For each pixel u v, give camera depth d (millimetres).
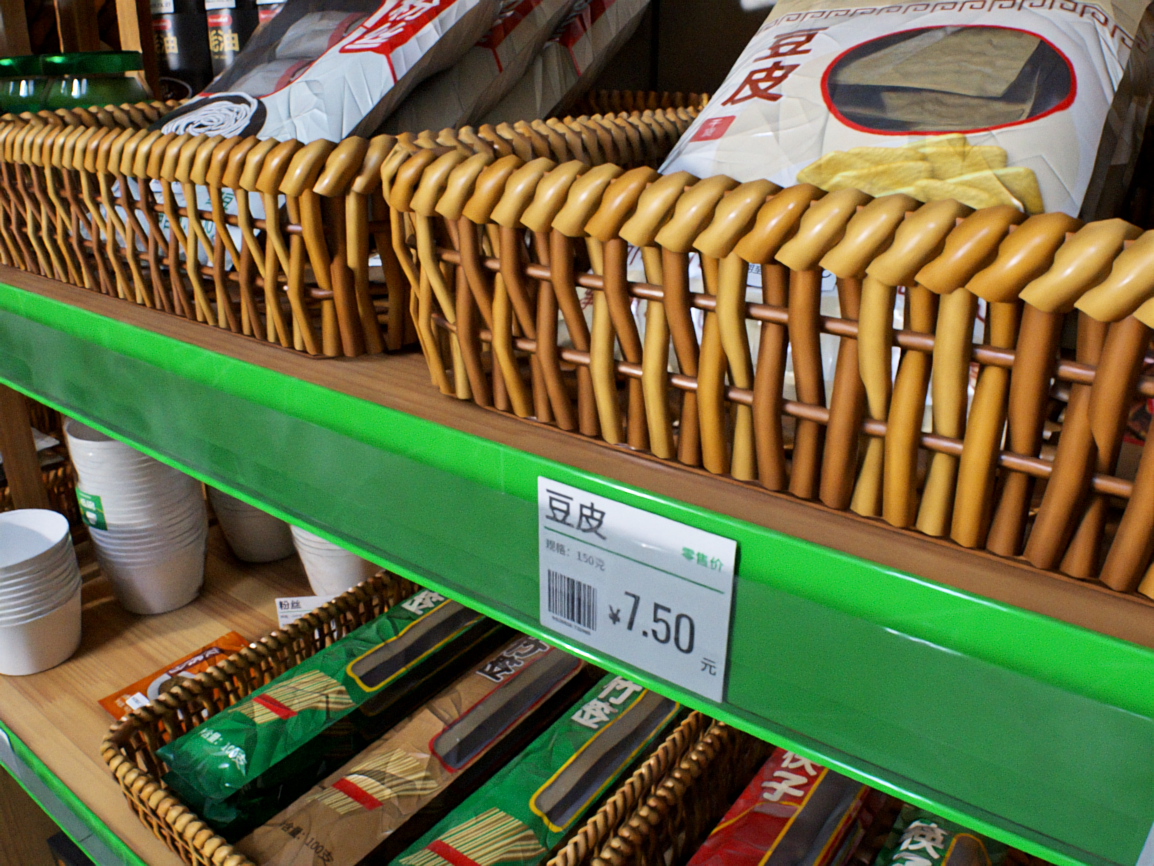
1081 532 177
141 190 332
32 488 857
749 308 201
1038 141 271
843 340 193
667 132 375
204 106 484
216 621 833
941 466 190
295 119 436
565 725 644
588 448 245
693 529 209
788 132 317
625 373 230
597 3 589
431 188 238
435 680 747
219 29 709
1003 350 172
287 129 432
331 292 299
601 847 550
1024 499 183
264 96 467
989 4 323
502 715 679
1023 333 166
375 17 492
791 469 214
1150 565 171
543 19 540
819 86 322
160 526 805
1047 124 275
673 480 228
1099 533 176
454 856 536
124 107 507
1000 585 183
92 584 886
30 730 688
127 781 554
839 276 182
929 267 170
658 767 572
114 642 799
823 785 565
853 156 298
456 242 249
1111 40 303
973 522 188
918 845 542
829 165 300
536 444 248
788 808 550
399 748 617
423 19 475
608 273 217
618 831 572
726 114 337
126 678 753
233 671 665
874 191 281
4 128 390
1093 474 171
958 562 191
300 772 632
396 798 581
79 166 352
